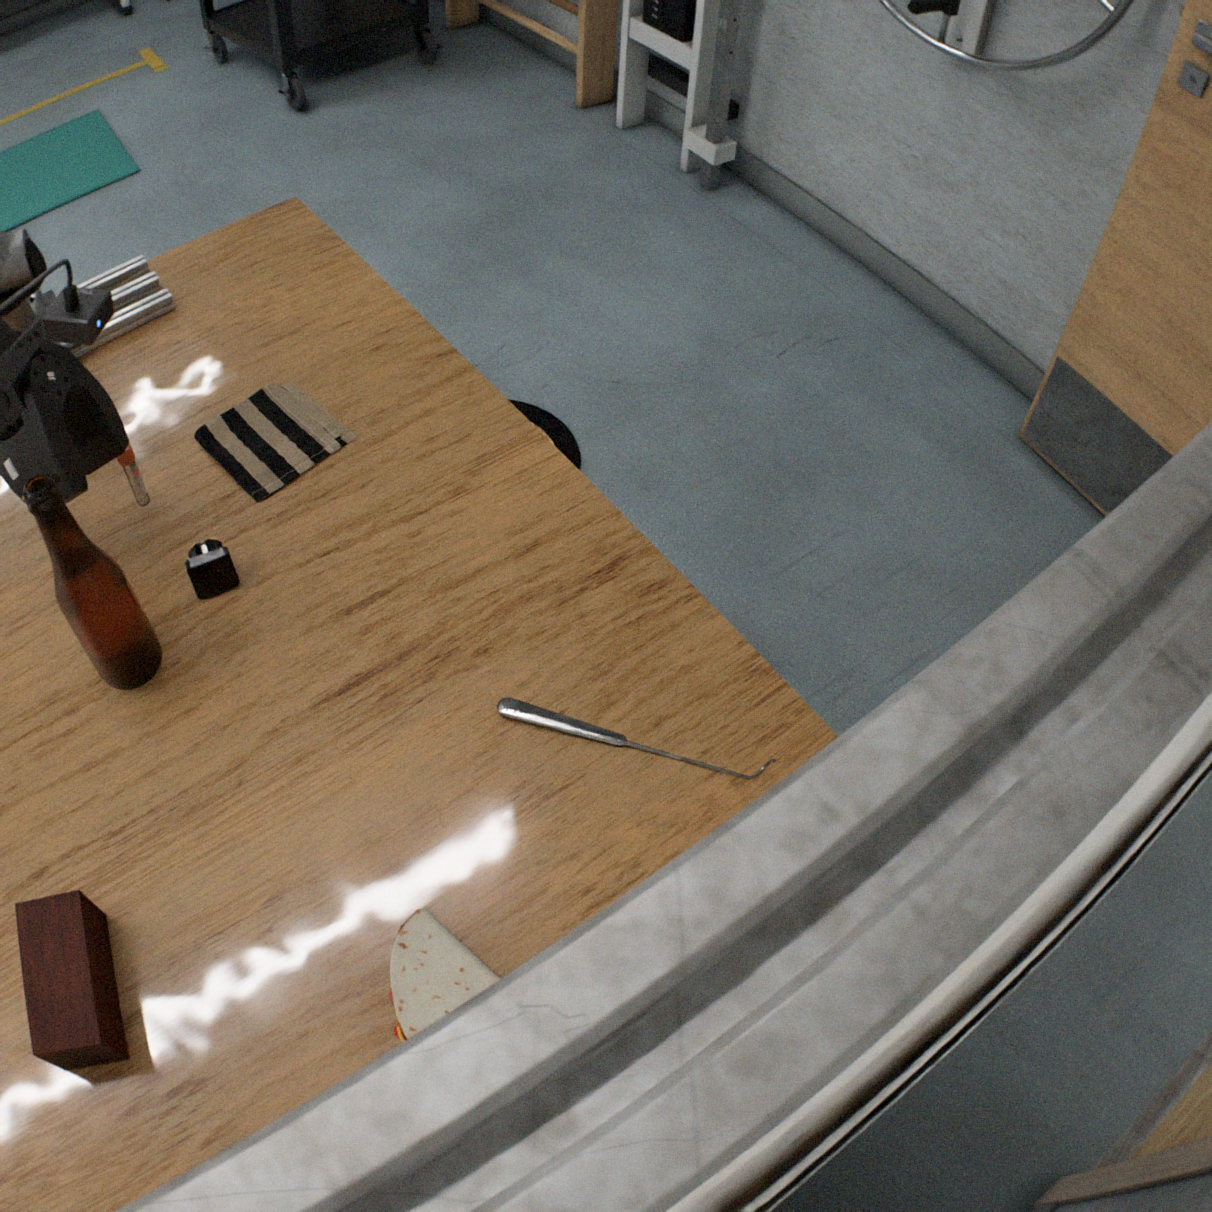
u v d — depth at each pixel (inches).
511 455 38.40
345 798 30.53
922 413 89.54
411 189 107.50
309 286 44.09
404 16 119.83
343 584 34.92
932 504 83.38
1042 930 5.12
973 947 4.18
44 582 34.67
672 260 100.71
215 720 31.83
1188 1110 54.86
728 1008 4.26
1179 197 61.19
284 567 35.27
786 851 4.40
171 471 37.72
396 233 102.52
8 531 35.97
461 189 107.52
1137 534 5.50
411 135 114.68
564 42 116.32
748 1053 3.89
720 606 76.90
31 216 106.35
